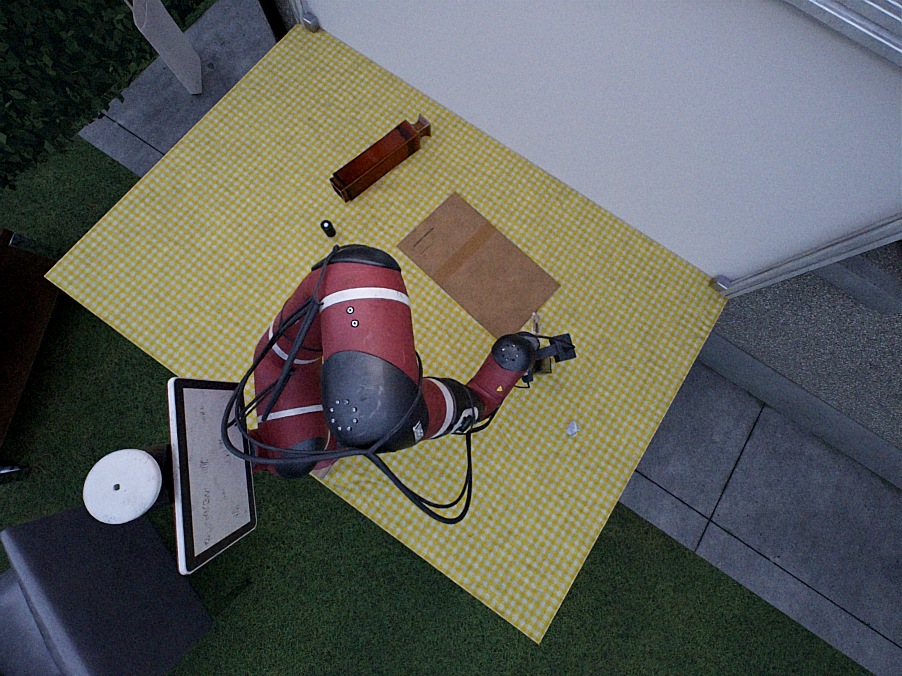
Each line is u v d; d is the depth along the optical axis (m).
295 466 0.621
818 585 1.772
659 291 1.109
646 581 1.737
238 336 1.020
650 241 1.139
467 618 1.670
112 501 0.362
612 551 1.755
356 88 1.191
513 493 0.977
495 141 1.179
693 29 0.647
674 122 0.802
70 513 1.182
